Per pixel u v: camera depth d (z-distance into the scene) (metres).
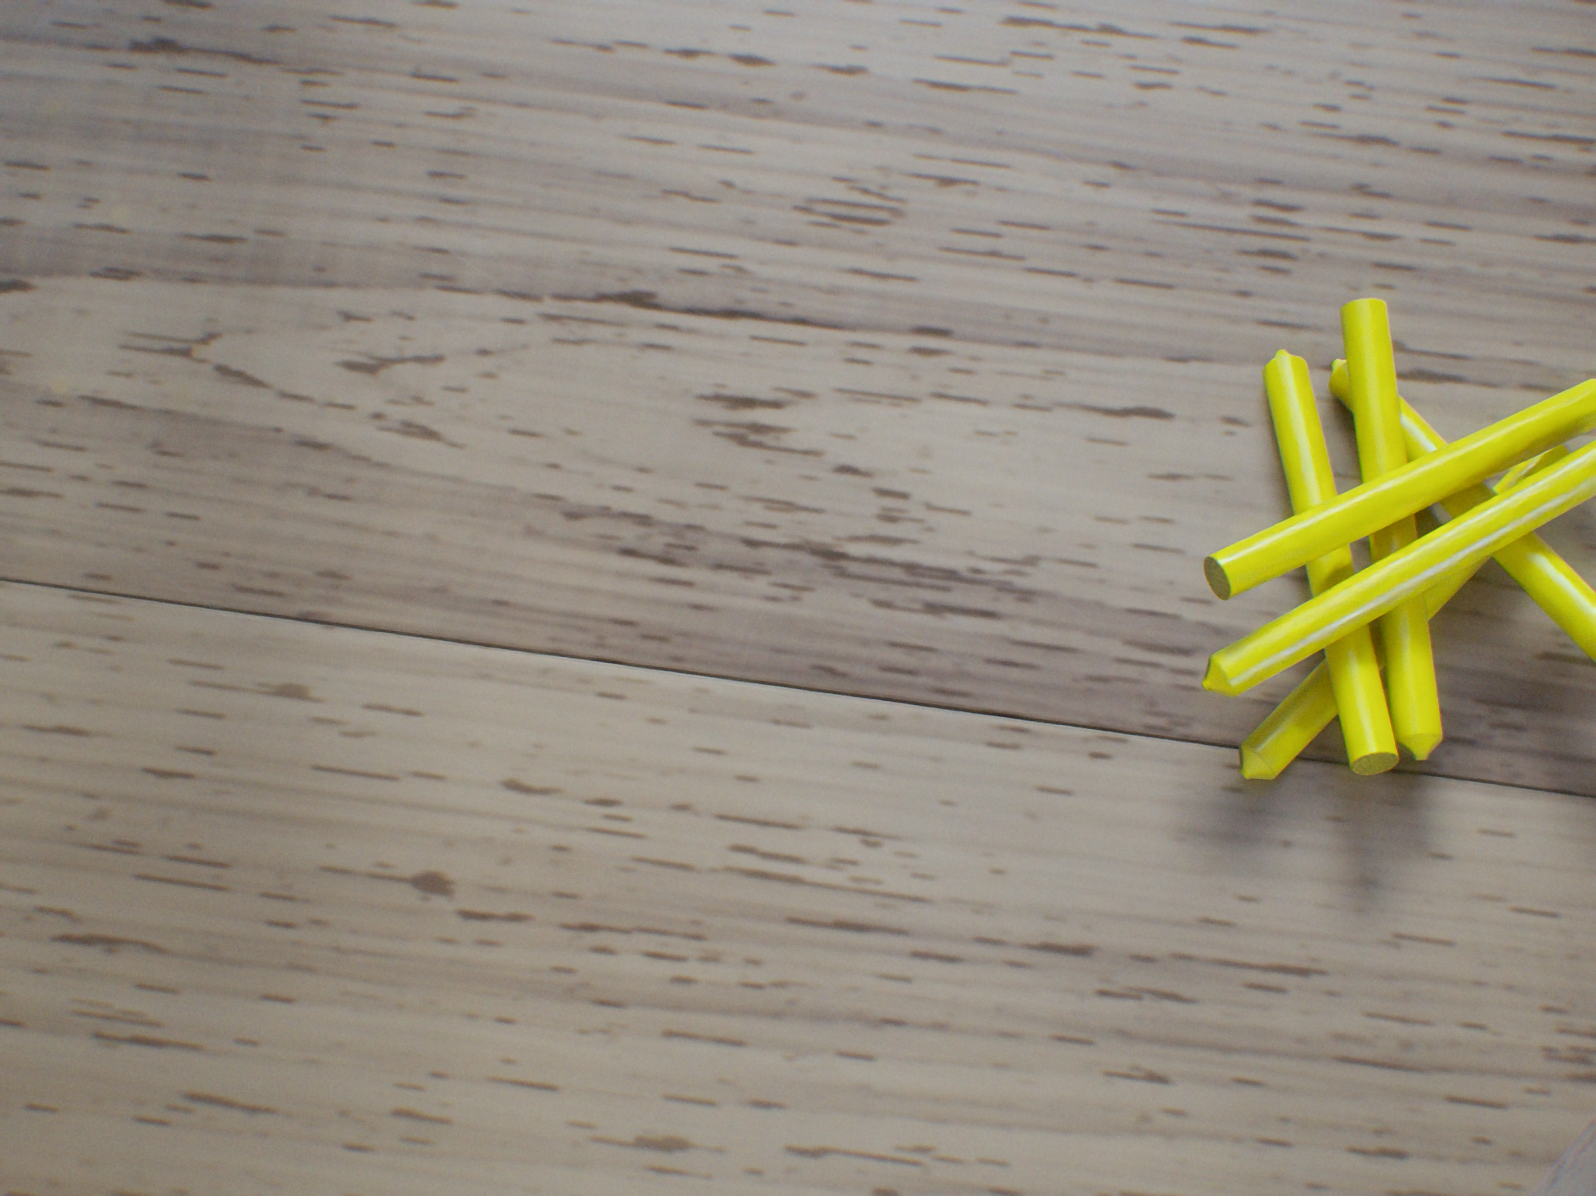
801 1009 0.628
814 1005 0.628
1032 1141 0.617
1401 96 0.688
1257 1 0.698
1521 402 0.663
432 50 0.703
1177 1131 0.616
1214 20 0.697
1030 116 0.691
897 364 0.673
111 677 0.657
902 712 0.647
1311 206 0.681
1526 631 0.647
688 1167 0.618
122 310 0.685
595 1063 0.626
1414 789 0.637
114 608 0.662
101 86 0.704
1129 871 0.634
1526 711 0.641
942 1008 0.626
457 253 0.686
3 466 0.674
